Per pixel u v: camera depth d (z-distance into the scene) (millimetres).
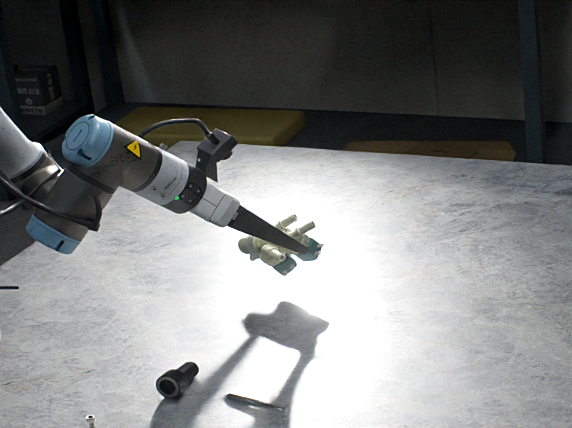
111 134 1542
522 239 1846
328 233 1927
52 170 1629
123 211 2076
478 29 4010
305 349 1622
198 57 4433
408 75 4168
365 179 2101
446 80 4125
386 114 4203
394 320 1667
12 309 1797
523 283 1724
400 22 4100
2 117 1601
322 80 4292
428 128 4052
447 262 1803
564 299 1672
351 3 4135
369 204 2009
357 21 4154
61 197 1553
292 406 1503
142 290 1814
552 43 3937
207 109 4231
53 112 4553
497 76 4053
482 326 1630
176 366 1613
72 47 4521
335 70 4259
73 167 1557
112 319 1743
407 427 1440
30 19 4627
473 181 2053
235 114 4160
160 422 1498
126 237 1983
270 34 4292
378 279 1776
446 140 3944
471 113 4141
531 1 3255
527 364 1536
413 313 1679
